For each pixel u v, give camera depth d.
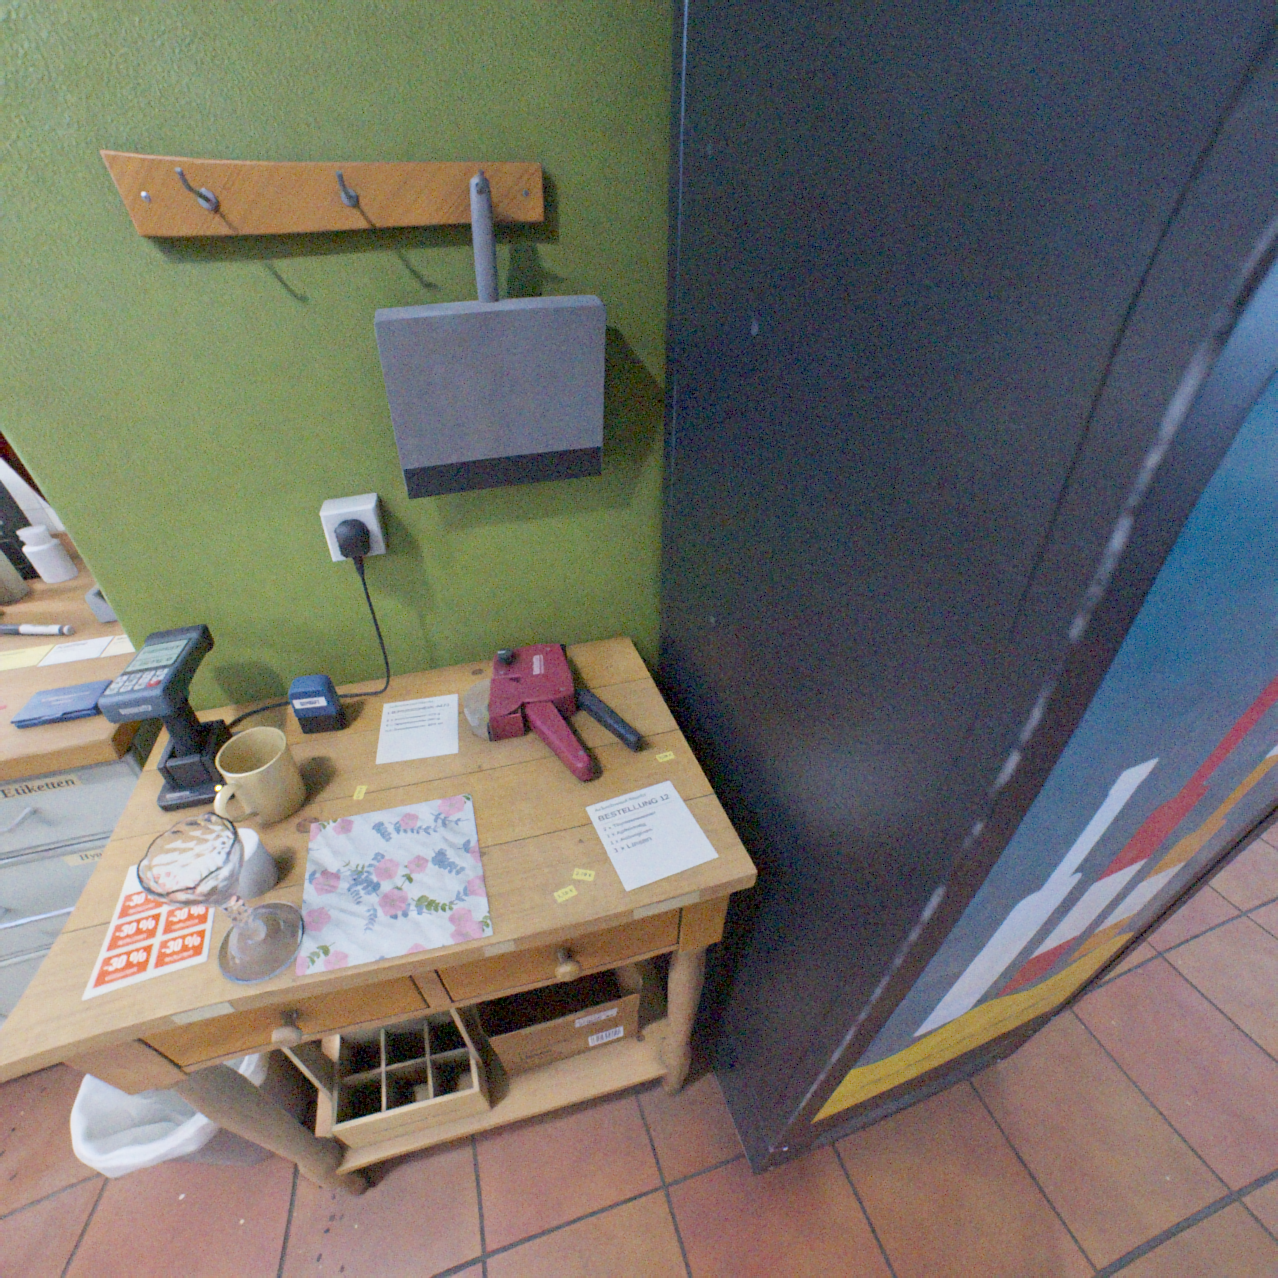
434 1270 0.886
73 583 1.028
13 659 0.818
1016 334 0.265
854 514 0.424
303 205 0.522
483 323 0.594
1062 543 0.264
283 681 0.826
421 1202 0.955
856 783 0.484
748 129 0.436
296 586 0.756
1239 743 0.446
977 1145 1.024
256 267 0.549
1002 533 0.301
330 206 0.530
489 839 0.642
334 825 0.647
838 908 0.543
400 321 0.566
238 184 0.498
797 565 0.516
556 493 0.803
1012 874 0.423
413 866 0.608
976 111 0.256
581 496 0.816
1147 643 0.293
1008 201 0.251
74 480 0.598
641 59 0.547
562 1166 1.007
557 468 0.745
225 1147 0.876
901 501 0.373
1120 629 0.276
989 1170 0.993
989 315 0.276
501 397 0.658
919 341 0.326
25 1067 0.448
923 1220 0.939
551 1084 0.975
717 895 0.614
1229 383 0.202
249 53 0.468
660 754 0.752
